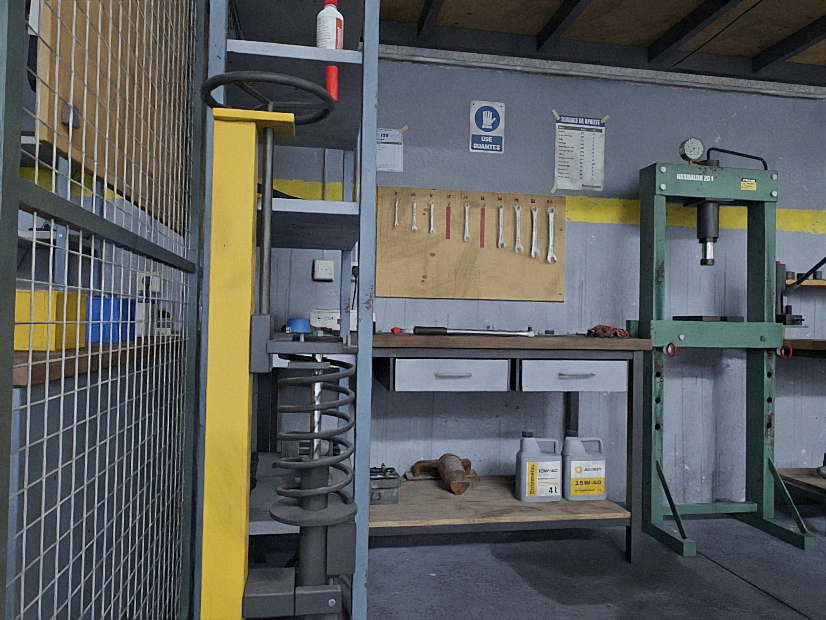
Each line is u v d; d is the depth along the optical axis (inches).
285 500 43.29
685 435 124.60
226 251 40.06
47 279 104.72
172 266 57.71
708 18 104.16
